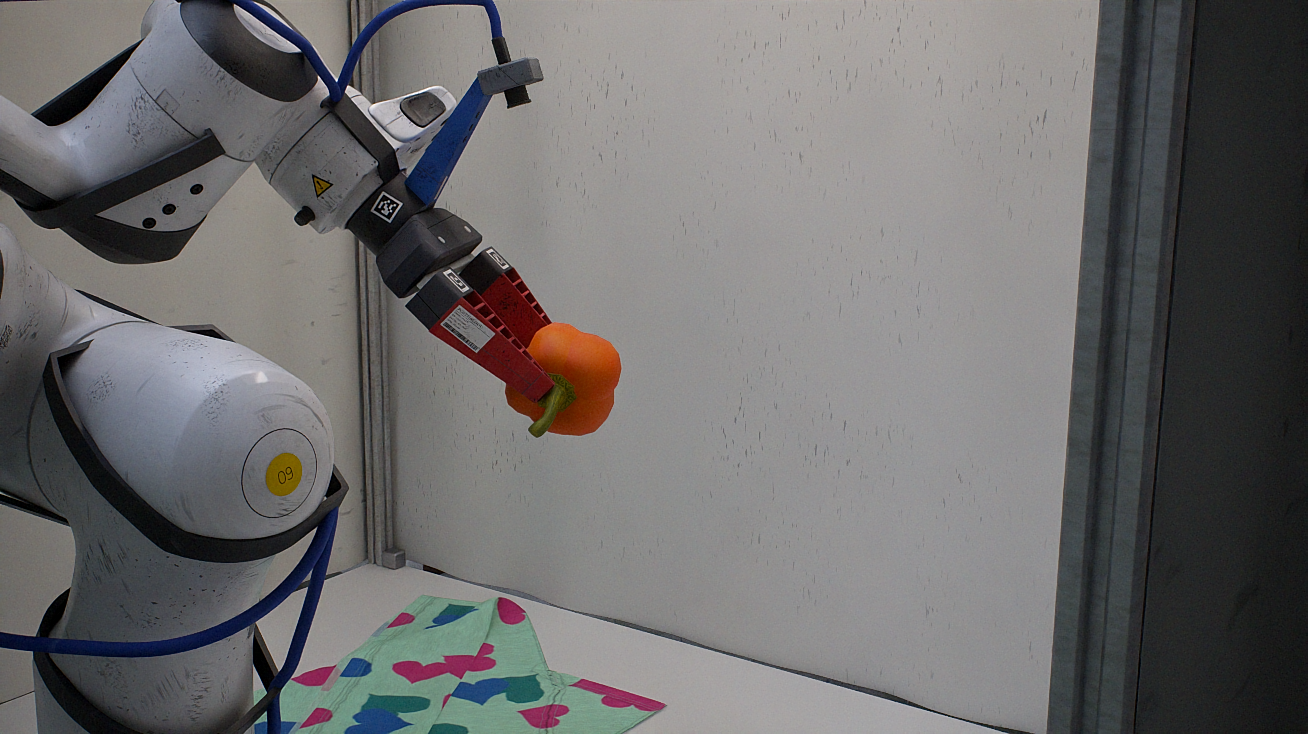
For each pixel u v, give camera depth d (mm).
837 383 1387
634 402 1518
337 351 1656
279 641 1514
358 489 1713
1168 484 376
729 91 1388
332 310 1642
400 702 1368
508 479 1632
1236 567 416
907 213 1318
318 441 758
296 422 745
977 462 1315
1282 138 394
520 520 1633
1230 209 377
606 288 1513
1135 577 380
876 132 1323
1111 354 378
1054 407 1276
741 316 1423
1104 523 386
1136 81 363
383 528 1714
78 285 1394
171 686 797
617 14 1451
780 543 1444
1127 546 379
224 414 723
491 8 1036
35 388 777
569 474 1572
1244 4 364
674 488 1508
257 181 1536
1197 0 360
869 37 1312
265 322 1568
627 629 1552
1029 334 1275
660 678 1439
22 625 1383
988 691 1349
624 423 1530
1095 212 369
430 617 1571
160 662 789
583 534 1578
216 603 784
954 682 1363
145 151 953
